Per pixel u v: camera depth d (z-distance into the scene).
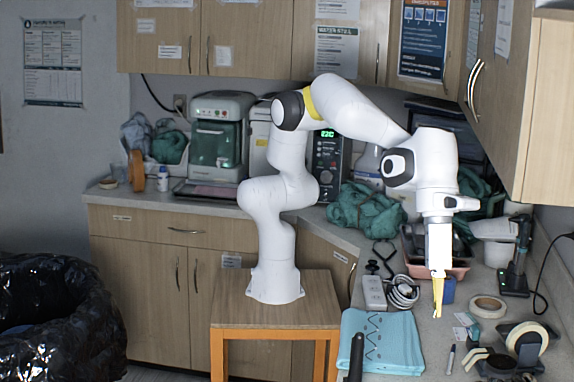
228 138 2.768
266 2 2.615
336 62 2.636
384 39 2.576
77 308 1.640
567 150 1.124
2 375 1.391
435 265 1.210
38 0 3.202
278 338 1.797
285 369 2.771
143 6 2.705
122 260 2.757
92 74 3.267
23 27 3.259
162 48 2.743
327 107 1.481
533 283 1.965
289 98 1.568
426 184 1.242
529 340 1.437
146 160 2.971
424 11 2.387
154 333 2.837
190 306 2.762
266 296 1.902
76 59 3.258
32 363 1.434
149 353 2.875
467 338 1.576
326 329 1.796
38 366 1.436
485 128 1.574
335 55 2.629
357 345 1.184
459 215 2.298
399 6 2.494
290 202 1.835
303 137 1.729
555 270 1.844
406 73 2.519
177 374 2.964
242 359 2.794
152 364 2.986
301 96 1.570
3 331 1.926
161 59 2.760
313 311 1.866
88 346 1.572
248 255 2.643
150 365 2.990
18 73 3.340
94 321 1.603
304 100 1.552
